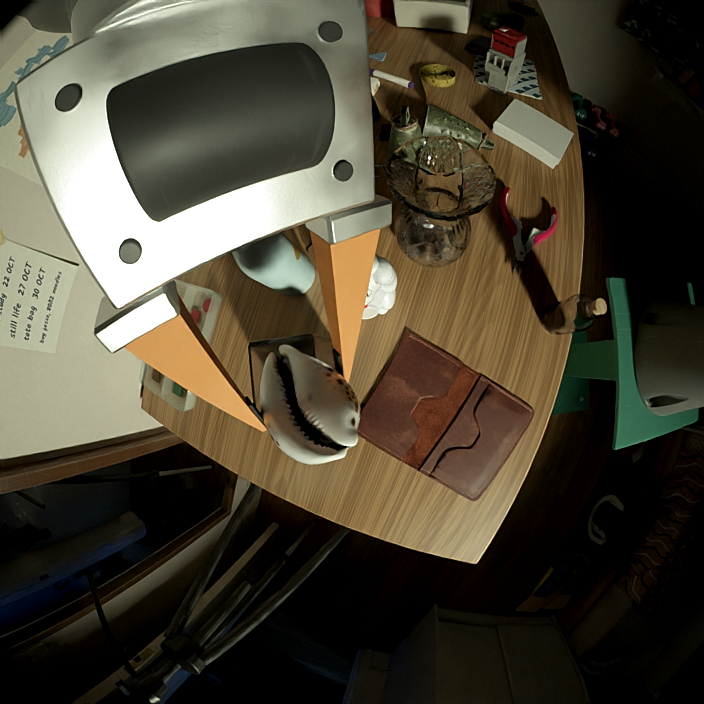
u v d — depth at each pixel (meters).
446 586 0.934
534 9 0.249
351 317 0.136
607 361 0.480
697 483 0.387
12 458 0.165
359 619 1.007
